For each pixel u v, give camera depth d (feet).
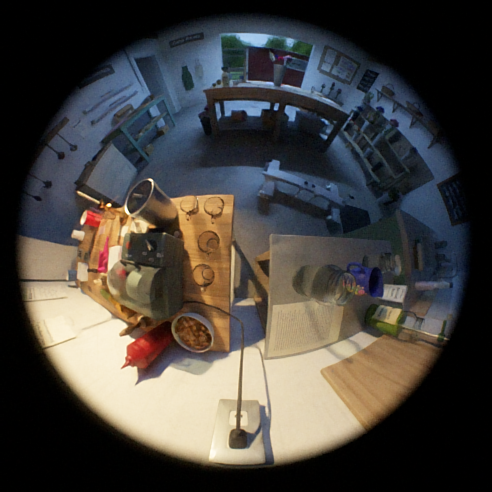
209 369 0.666
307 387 0.393
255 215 4.025
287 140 5.108
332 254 1.077
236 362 0.810
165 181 4.411
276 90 2.182
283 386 0.461
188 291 1.119
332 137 3.757
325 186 4.407
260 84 2.374
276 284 1.022
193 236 1.243
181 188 4.289
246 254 3.755
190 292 1.117
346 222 4.007
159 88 3.479
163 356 0.672
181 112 6.674
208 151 4.785
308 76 3.285
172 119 5.149
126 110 2.118
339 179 4.582
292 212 4.070
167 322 0.991
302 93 2.258
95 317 0.643
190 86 4.718
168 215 1.123
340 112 2.248
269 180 3.785
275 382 0.519
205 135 5.187
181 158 4.732
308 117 3.745
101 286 1.042
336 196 3.566
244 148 4.812
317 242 1.104
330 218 3.696
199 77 4.001
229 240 1.237
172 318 1.038
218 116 5.901
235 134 5.147
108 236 1.237
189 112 6.495
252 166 4.517
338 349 0.723
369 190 4.608
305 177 4.464
